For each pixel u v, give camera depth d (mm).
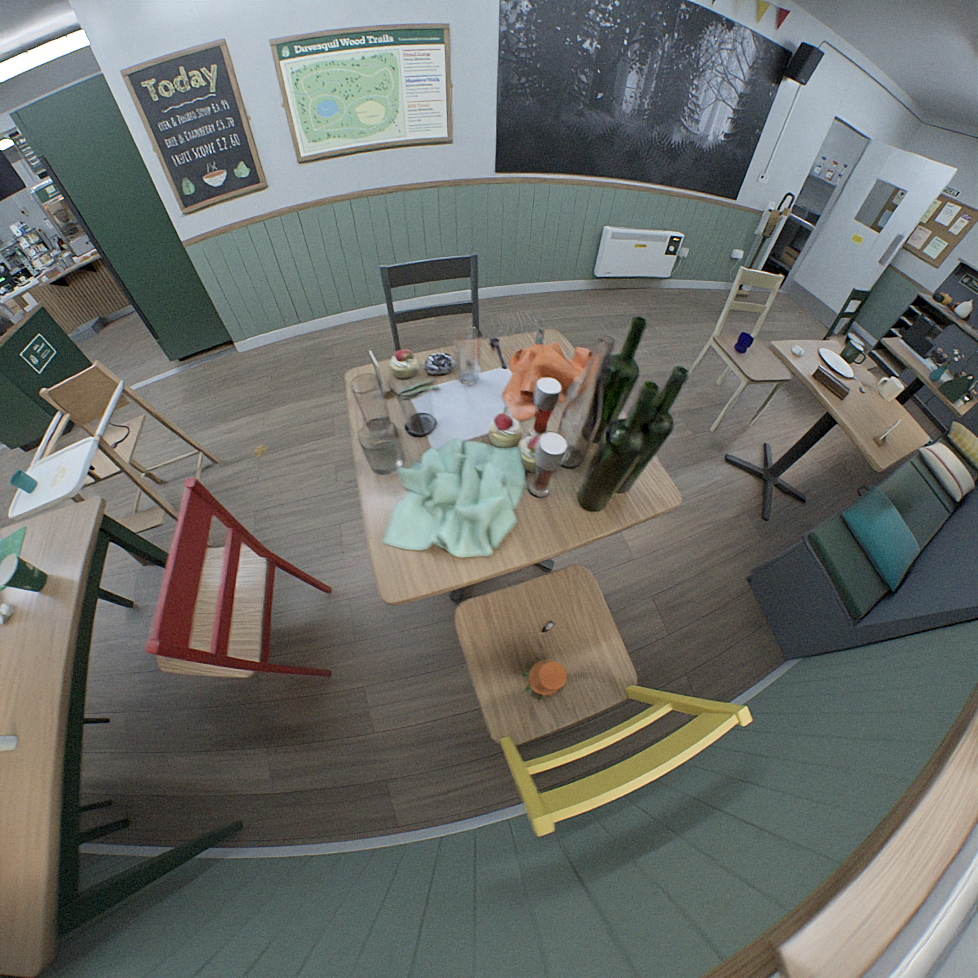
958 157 1237
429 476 713
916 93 1099
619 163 1813
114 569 1299
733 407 1958
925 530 937
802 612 1026
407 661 1188
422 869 590
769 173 1911
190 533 576
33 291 2158
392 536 673
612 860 457
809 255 2715
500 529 666
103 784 748
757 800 435
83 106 756
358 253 1997
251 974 246
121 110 810
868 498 955
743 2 883
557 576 926
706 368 2172
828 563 909
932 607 559
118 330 2763
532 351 923
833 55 1060
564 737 1031
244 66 905
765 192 2071
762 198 2123
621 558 1416
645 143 1695
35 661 442
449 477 693
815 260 2672
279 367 2133
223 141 1147
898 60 880
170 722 954
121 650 1083
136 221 1328
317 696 1094
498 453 785
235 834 757
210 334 2174
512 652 815
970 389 1048
